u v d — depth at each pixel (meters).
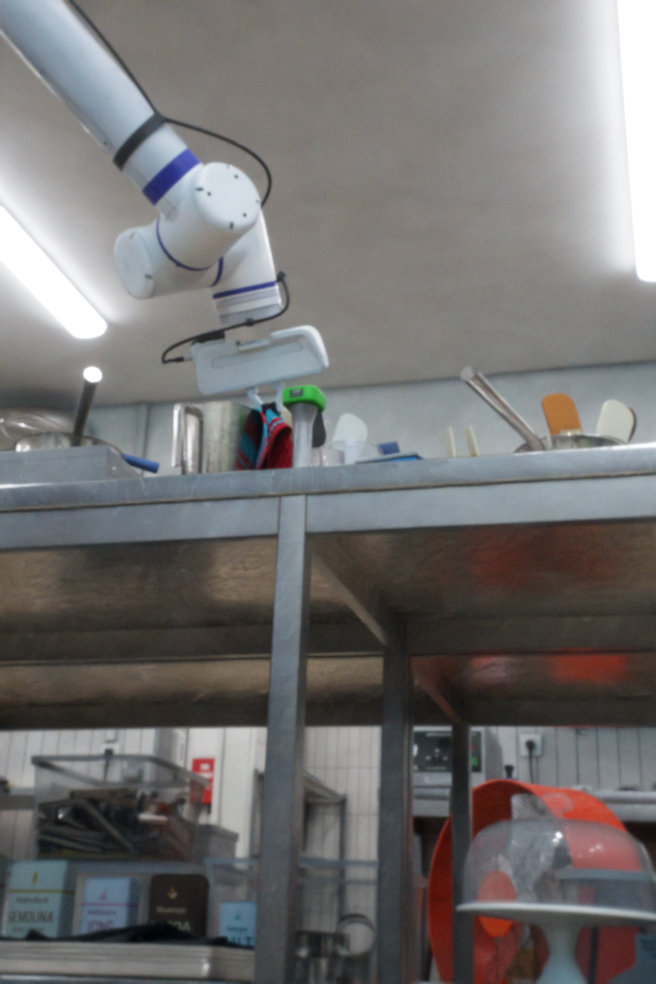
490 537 1.889
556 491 1.661
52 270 5.036
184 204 1.725
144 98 1.718
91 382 2.023
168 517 1.802
